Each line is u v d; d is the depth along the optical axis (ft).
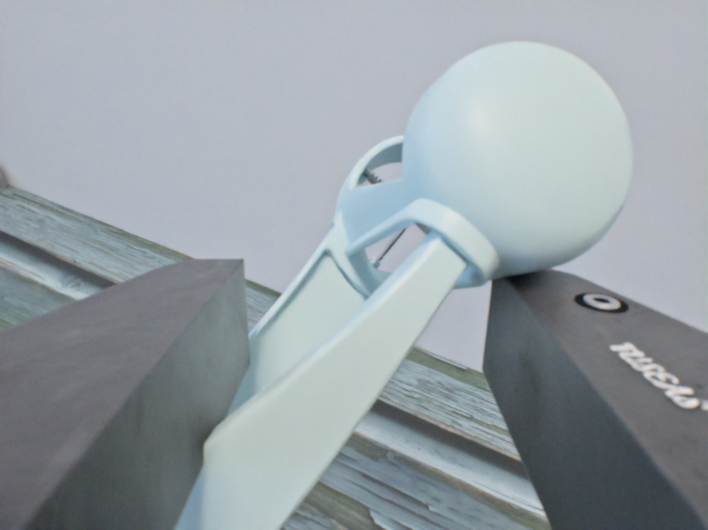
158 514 0.196
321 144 0.981
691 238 0.778
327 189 1.046
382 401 1.103
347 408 0.245
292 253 1.221
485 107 0.237
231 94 1.004
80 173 1.416
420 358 1.204
